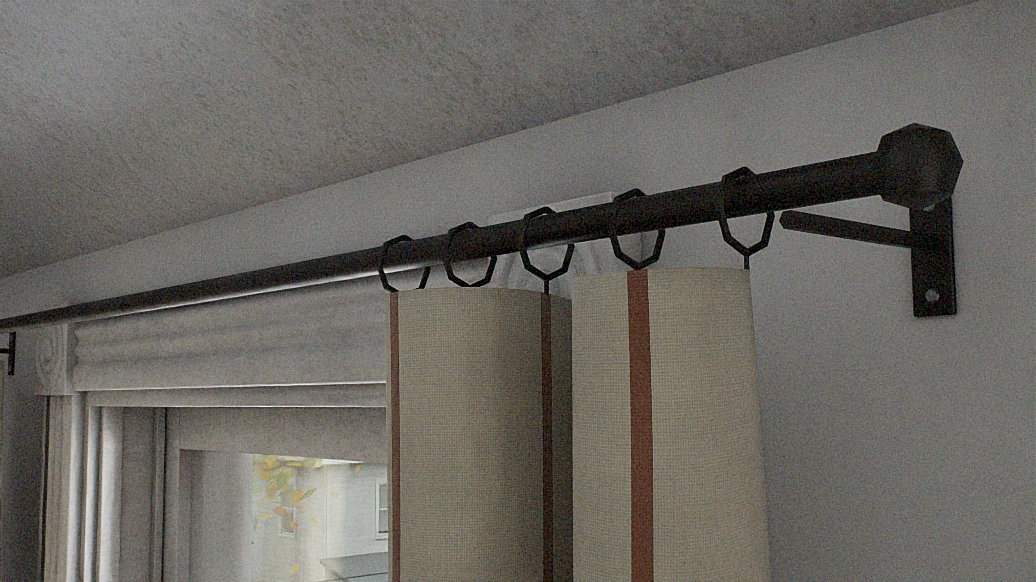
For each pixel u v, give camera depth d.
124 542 1.305
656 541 0.404
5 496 1.510
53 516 1.311
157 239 1.172
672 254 0.626
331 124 0.831
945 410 0.498
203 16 0.784
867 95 0.537
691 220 0.466
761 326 0.576
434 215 0.800
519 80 0.688
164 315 1.109
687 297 0.407
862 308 0.532
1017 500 0.471
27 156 1.151
